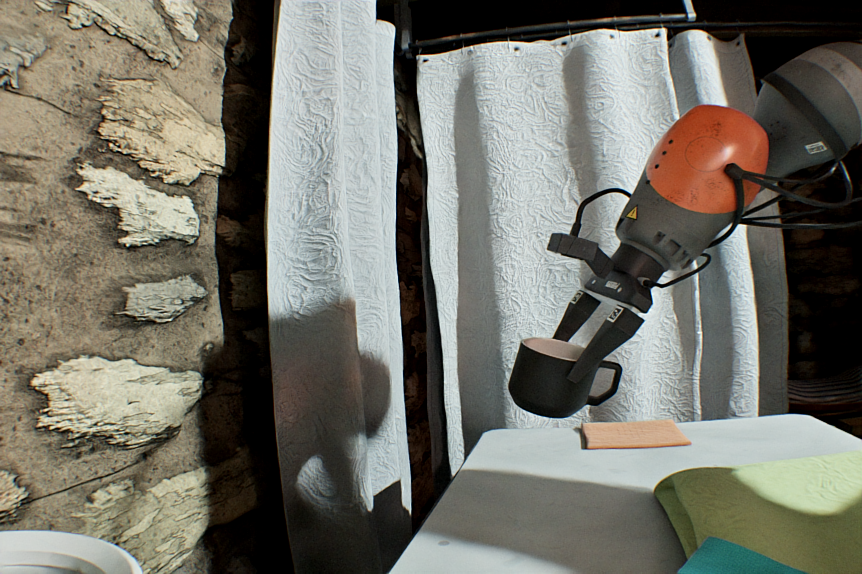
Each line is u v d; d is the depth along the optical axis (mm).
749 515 372
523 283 1153
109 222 538
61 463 446
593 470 650
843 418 1919
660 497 504
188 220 664
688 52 1197
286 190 799
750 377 1109
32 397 421
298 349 795
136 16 547
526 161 1175
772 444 656
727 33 1543
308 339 799
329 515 779
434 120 1230
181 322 663
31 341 425
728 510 383
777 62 1859
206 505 640
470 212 1216
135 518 513
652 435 781
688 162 481
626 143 1109
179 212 647
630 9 1616
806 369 2561
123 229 552
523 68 1194
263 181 887
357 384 793
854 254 2531
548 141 1181
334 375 791
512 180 1165
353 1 993
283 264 790
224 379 749
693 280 1071
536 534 465
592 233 1123
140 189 578
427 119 1223
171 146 635
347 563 767
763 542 331
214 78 751
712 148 470
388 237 1136
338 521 774
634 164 1111
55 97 462
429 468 1755
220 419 718
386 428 941
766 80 492
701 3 1556
